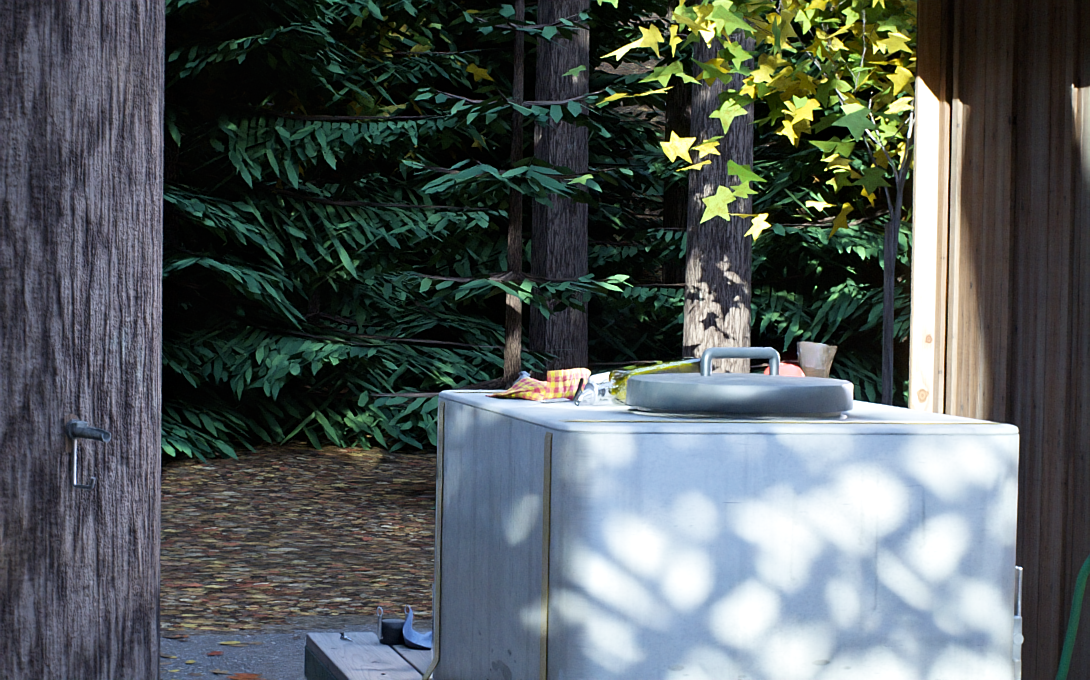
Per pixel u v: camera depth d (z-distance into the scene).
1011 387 7.194
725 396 3.738
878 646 3.641
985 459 3.673
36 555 2.467
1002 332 7.225
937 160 7.723
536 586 3.678
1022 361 7.121
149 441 2.635
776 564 3.600
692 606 3.571
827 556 3.618
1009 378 7.199
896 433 3.640
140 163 2.607
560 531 3.566
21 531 2.454
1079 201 6.768
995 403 7.304
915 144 7.724
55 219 2.483
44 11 2.465
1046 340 6.964
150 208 2.630
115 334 2.572
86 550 2.533
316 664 4.865
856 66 10.839
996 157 7.322
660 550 3.558
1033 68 7.072
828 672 3.623
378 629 4.898
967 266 7.525
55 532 2.489
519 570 3.790
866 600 3.634
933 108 7.716
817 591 3.616
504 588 3.891
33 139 2.459
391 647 4.894
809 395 3.761
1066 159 6.816
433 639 4.472
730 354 3.892
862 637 3.634
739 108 11.285
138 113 2.602
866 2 10.645
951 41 7.725
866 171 10.132
